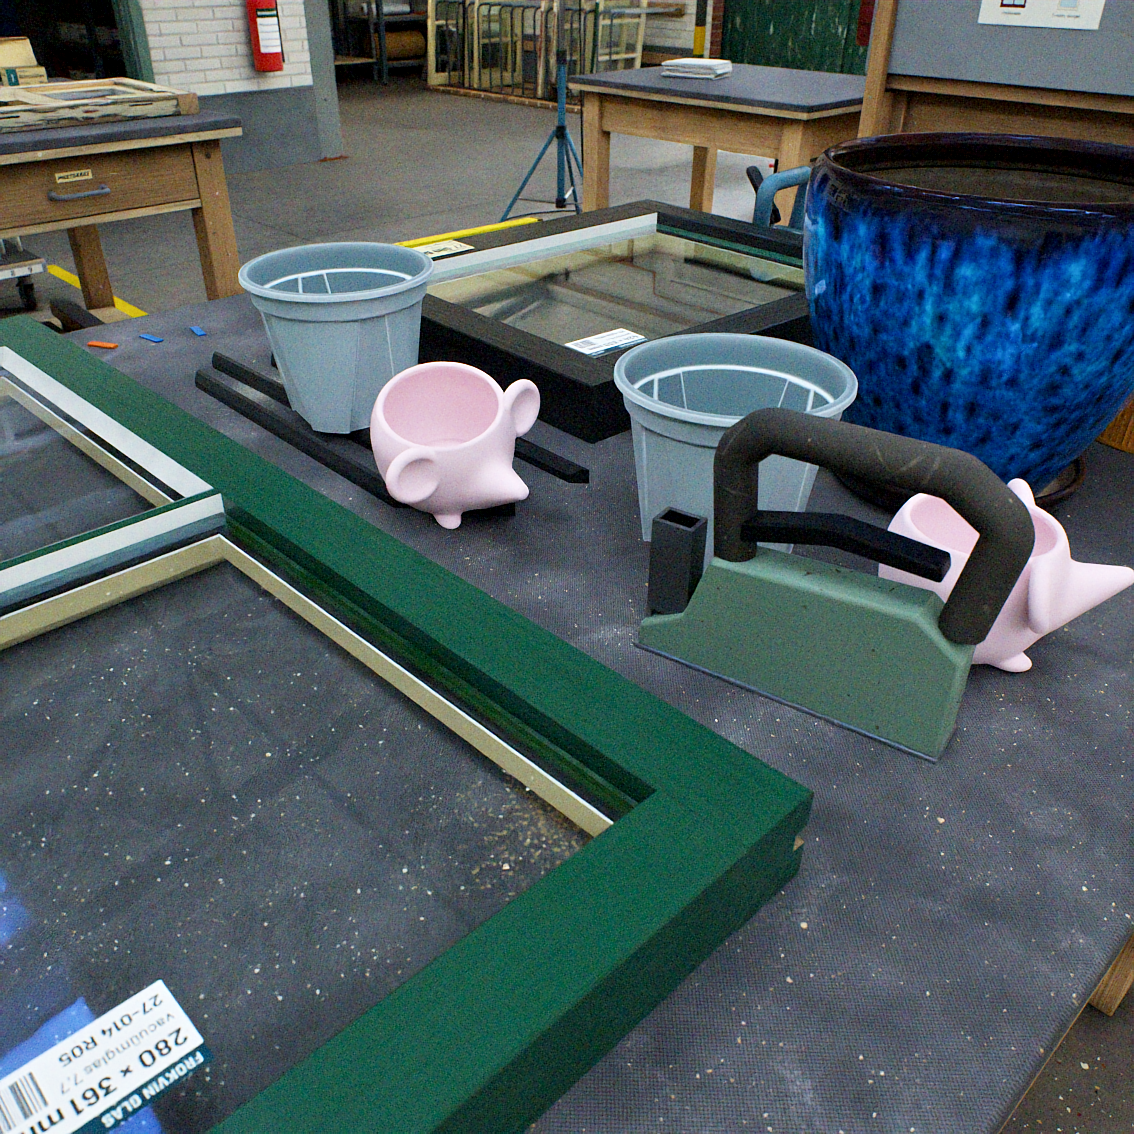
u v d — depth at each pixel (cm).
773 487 60.4
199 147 229.7
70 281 415.7
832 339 67.2
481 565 65.6
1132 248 55.0
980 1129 34.6
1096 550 67.4
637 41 832.6
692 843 38.9
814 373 66.0
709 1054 36.9
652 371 67.6
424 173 609.2
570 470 75.3
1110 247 54.9
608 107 351.8
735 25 838.4
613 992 35.0
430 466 64.3
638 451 63.5
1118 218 54.4
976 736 51.6
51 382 79.8
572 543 68.0
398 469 62.7
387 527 69.8
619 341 91.4
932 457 43.9
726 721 52.6
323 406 78.8
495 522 70.4
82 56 817.8
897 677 49.1
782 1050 37.0
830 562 66.0
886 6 264.2
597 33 793.8
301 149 630.9
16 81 271.9
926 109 277.3
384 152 668.5
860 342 64.5
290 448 80.5
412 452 62.8
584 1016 34.1
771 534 50.2
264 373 94.4
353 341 75.3
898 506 70.1
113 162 218.5
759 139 313.3
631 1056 36.8
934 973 39.8
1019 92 253.2
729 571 52.0
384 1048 31.7
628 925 35.7
